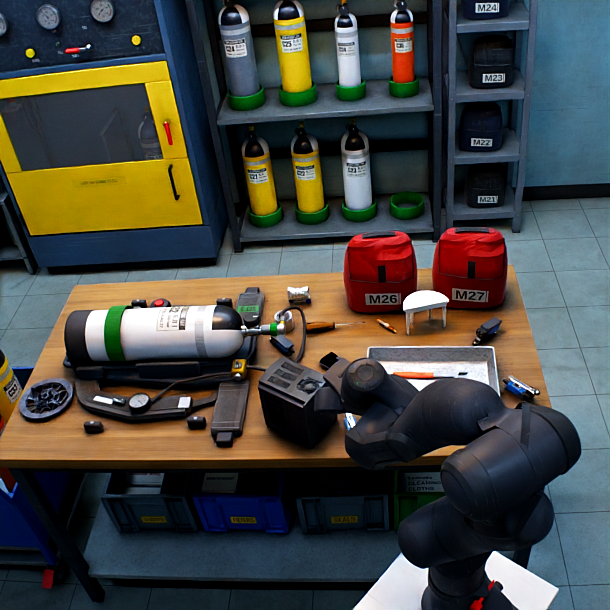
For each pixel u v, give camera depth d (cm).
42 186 373.9
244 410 194.8
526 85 343.2
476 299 215.2
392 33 342.1
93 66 328.7
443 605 140.5
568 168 408.0
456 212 396.7
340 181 424.7
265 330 202.9
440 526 120.0
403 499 224.9
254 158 386.7
